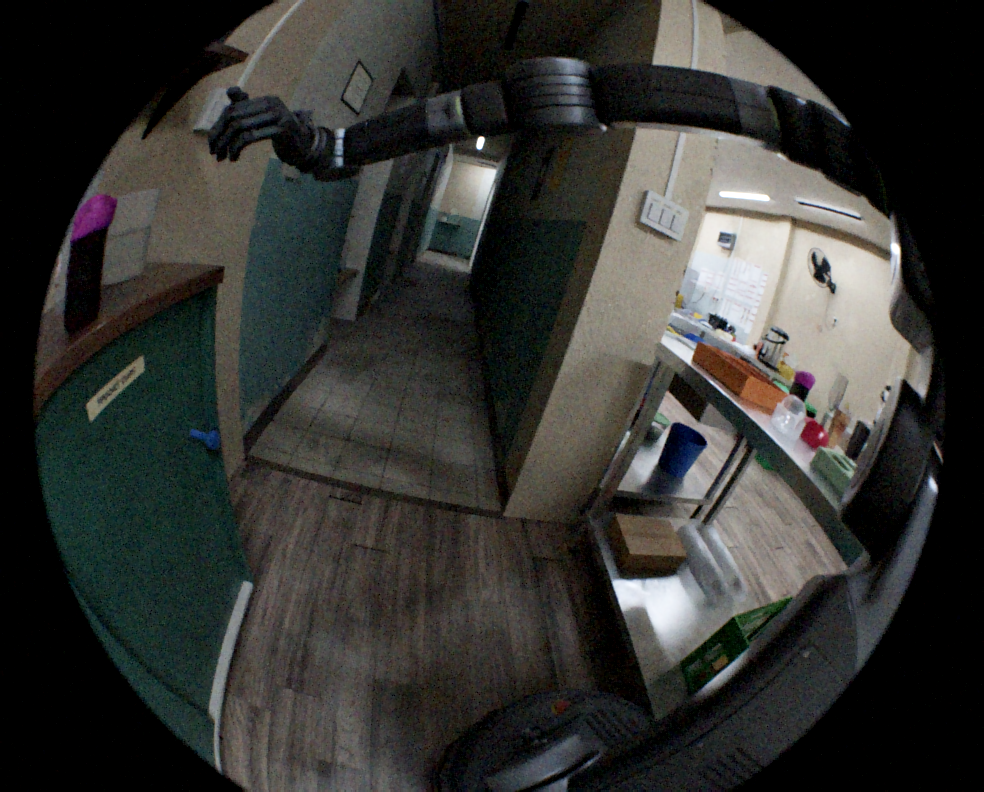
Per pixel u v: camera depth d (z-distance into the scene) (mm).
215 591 579
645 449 2019
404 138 343
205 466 561
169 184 423
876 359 1928
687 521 1428
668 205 959
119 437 279
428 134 336
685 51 652
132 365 296
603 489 1282
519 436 1526
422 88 2214
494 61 2419
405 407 2060
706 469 2415
